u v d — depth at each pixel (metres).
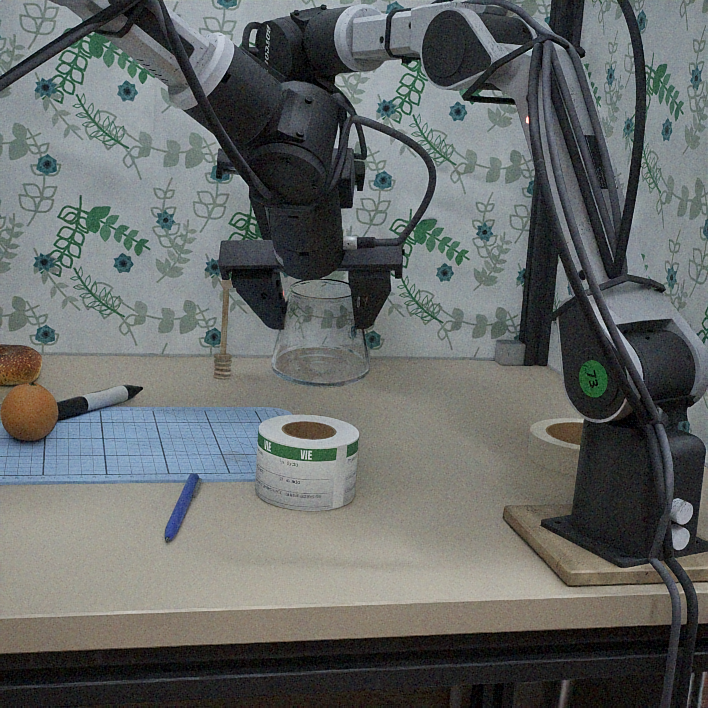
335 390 1.316
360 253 0.993
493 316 1.501
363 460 1.079
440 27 0.941
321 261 0.965
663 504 0.808
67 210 1.357
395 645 0.808
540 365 1.498
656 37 1.234
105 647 0.751
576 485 0.896
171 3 1.331
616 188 0.870
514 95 0.914
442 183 1.447
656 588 0.839
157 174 1.370
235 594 0.784
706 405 1.130
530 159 1.465
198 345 1.425
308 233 0.931
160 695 0.778
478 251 1.477
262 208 1.258
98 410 1.170
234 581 0.804
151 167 1.367
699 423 1.142
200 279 1.408
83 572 0.803
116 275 1.385
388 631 0.793
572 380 0.865
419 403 1.285
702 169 1.142
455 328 1.493
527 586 0.828
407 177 1.436
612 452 0.861
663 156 1.216
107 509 0.919
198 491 0.972
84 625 0.745
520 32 0.951
